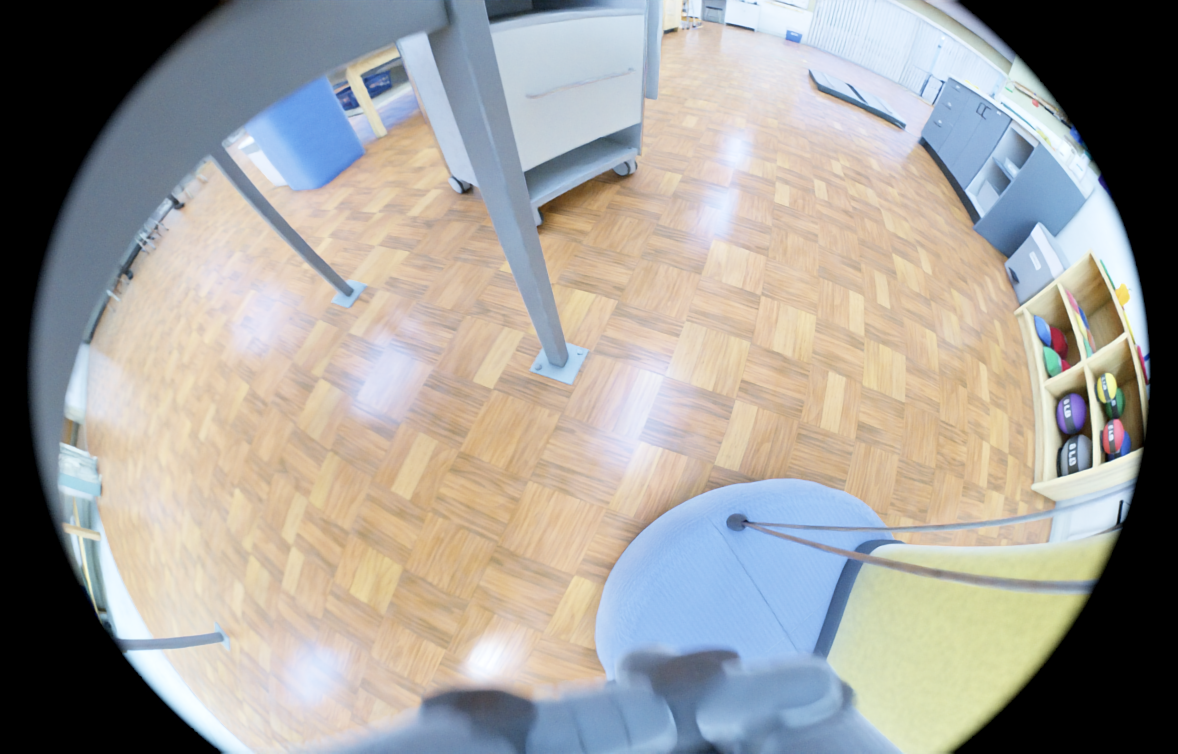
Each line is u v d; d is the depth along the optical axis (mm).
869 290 769
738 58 1844
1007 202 633
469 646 492
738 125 1141
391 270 855
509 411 683
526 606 531
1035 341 592
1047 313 556
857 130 1254
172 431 690
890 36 1908
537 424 671
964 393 630
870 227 876
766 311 749
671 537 443
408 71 501
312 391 722
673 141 1060
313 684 394
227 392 738
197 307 929
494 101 190
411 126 1294
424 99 594
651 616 373
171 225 1676
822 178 982
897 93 2325
